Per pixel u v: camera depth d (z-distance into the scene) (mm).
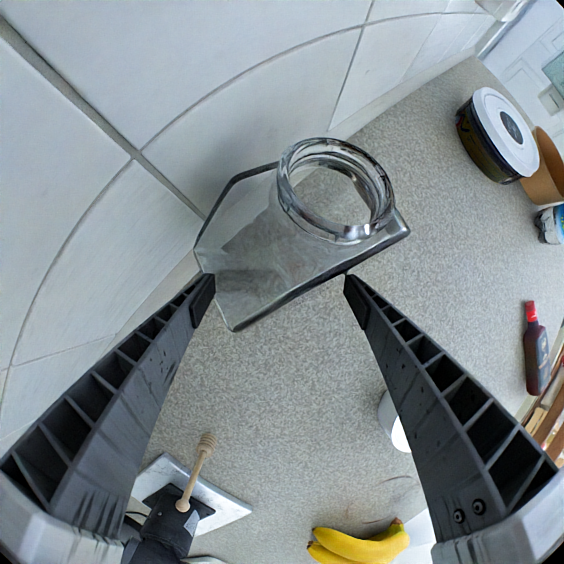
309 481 221
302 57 84
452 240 232
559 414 432
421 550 335
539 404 664
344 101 165
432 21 92
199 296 89
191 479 149
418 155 235
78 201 64
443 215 233
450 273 231
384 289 229
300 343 227
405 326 68
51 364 114
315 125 173
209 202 157
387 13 71
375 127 235
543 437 442
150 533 123
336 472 222
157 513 159
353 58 109
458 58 230
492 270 232
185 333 78
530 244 235
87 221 75
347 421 224
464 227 233
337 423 224
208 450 196
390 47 114
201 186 131
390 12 71
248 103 95
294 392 225
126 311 180
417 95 239
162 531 132
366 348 227
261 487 220
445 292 230
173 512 168
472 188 235
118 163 68
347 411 225
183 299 88
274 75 87
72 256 80
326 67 104
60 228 63
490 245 233
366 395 225
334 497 220
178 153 91
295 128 154
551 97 133
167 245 157
